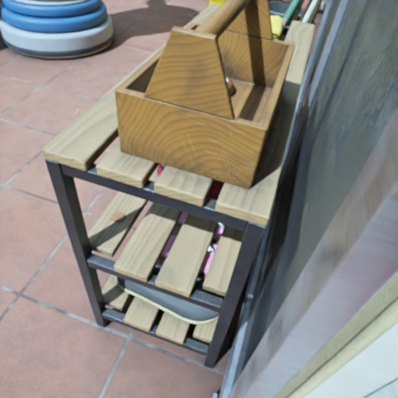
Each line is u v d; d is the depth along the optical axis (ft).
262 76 1.794
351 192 0.584
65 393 2.195
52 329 2.482
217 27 1.074
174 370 2.371
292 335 0.736
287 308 0.835
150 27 7.086
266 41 1.667
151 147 1.285
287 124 1.638
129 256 1.856
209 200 1.289
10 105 4.507
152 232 1.991
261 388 1.023
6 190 3.414
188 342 2.282
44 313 2.561
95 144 1.377
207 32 1.013
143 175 1.274
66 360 2.341
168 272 1.810
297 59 2.239
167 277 1.788
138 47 6.282
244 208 1.204
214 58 0.971
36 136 4.087
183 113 1.134
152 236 1.970
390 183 0.421
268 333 1.005
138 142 1.288
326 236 0.666
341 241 0.555
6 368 2.261
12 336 2.414
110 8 7.726
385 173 0.448
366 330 0.850
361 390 1.077
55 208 3.313
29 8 5.104
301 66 2.162
